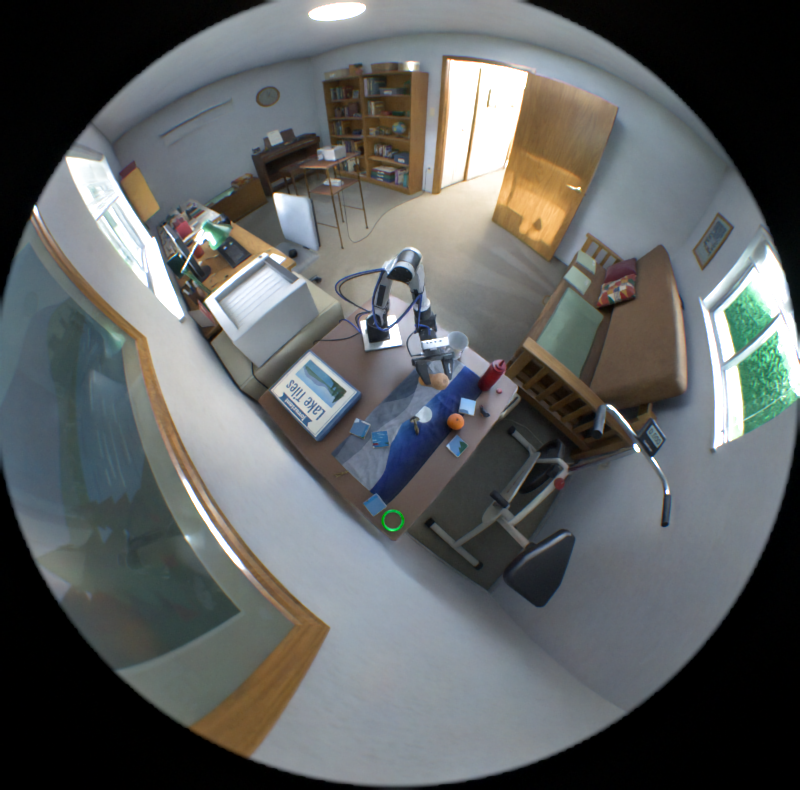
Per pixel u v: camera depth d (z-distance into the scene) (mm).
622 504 764
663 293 863
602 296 1430
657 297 914
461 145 2348
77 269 138
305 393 877
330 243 2326
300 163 2529
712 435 377
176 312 760
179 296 1061
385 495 788
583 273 1648
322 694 88
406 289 2042
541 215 1939
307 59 1211
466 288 2055
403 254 628
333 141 2584
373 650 201
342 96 1773
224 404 633
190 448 304
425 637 304
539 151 1400
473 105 1771
